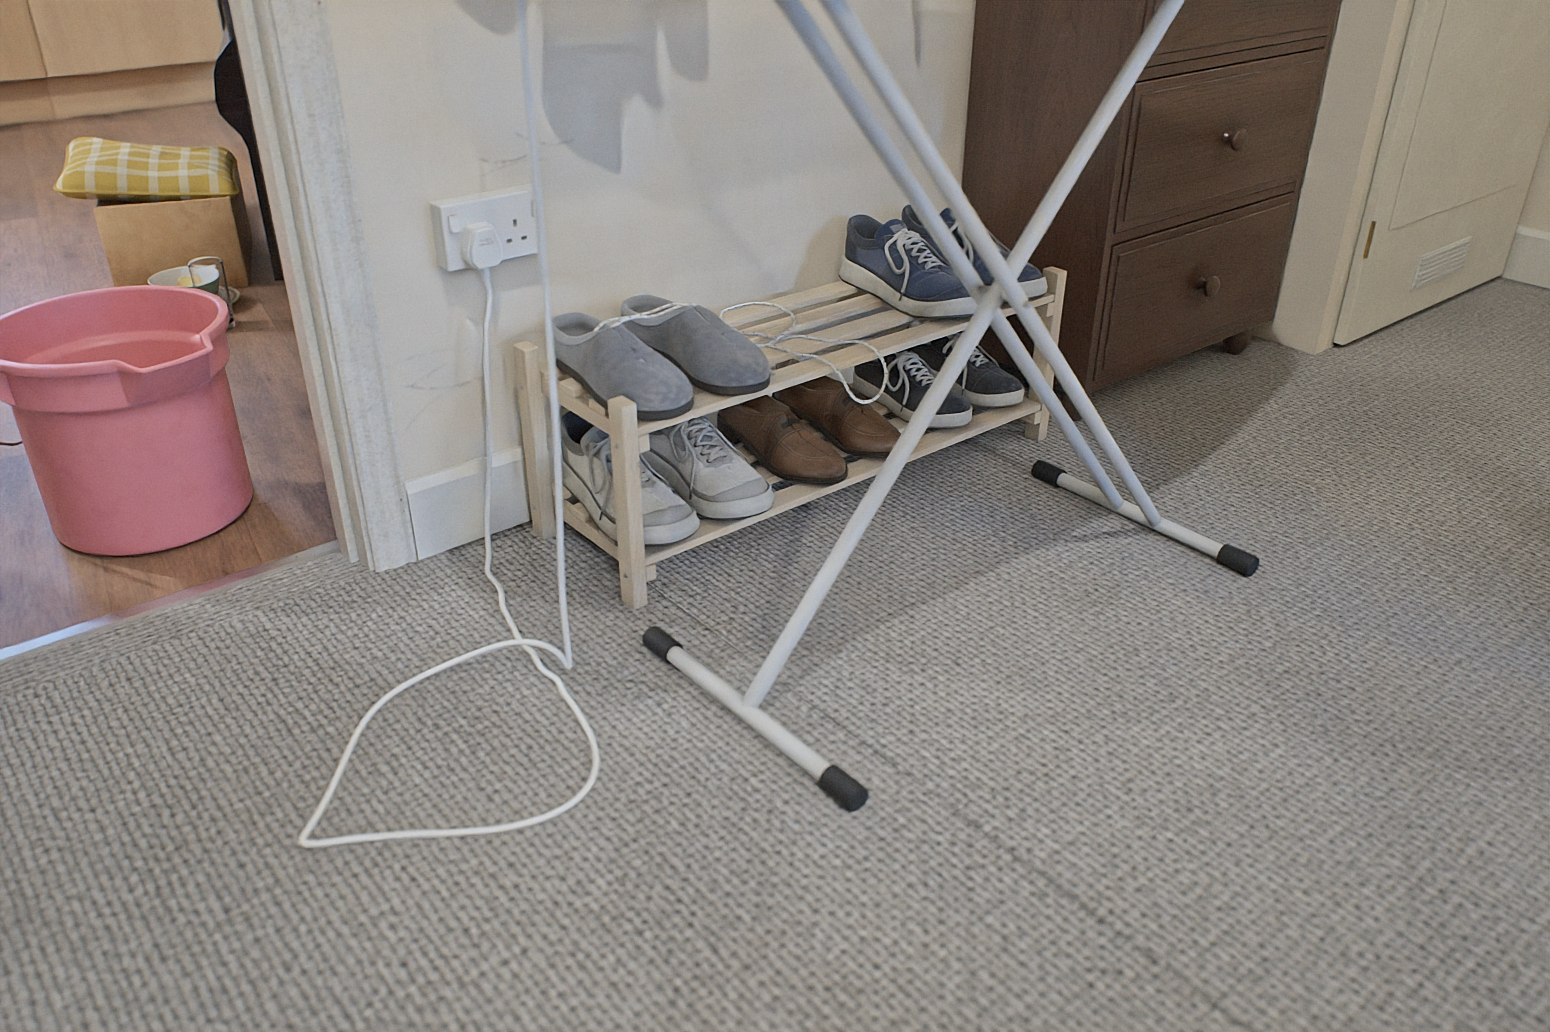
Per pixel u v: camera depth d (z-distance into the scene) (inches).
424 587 66.46
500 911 46.75
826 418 75.92
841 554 56.03
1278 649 61.77
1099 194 76.43
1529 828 50.82
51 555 69.19
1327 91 88.95
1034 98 77.98
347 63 56.75
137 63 170.21
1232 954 45.10
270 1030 42.12
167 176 104.73
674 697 58.20
